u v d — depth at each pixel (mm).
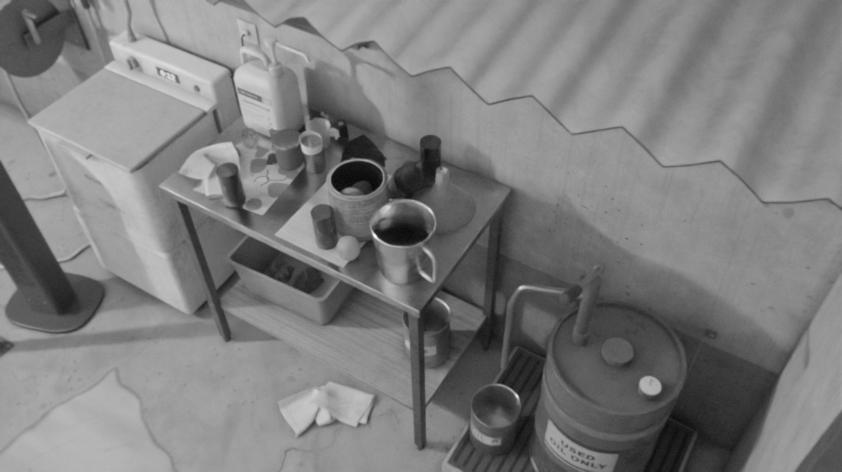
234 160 2444
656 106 609
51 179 3626
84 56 3244
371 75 2384
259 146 2493
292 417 2774
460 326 2766
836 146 568
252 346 2987
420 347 2218
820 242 1917
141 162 2485
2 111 3969
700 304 2279
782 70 618
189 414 2795
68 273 3221
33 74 3036
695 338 2387
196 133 2652
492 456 2590
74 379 2899
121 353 2974
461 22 701
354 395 2821
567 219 2342
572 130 622
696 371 2487
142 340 3012
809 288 2028
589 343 2186
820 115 602
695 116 617
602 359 2150
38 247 2863
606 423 2076
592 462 2249
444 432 2734
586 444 2181
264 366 2926
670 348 2172
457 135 2356
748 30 666
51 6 2990
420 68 675
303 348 2712
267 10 733
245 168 2425
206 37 2705
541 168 2259
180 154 2622
